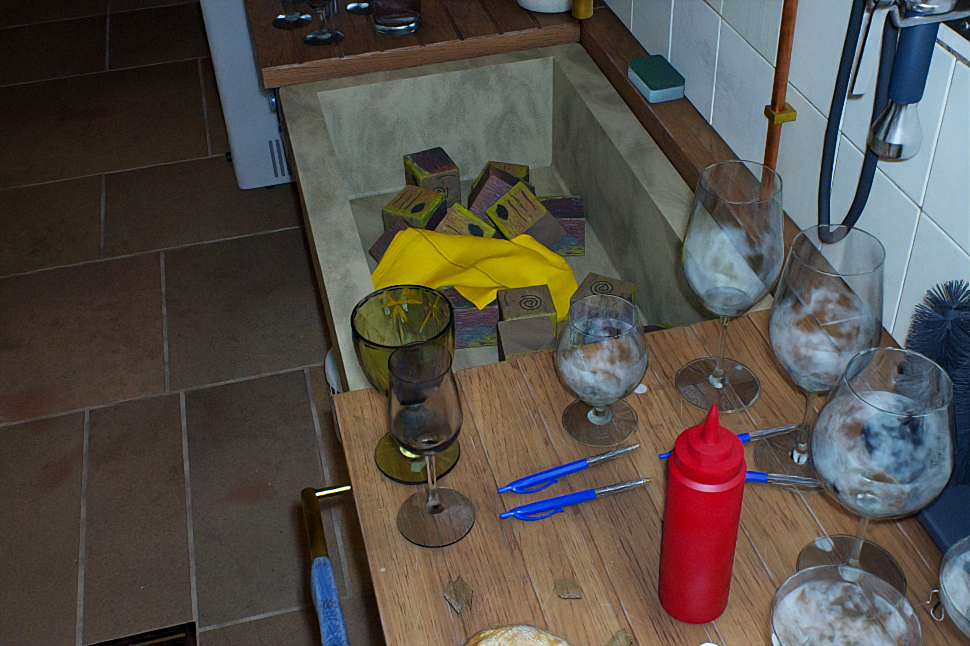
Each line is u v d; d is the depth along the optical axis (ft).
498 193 5.339
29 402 8.032
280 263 9.248
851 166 3.802
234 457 7.511
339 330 4.098
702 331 3.826
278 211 9.867
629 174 4.930
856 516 3.161
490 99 5.849
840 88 3.622
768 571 3.027
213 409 7.891
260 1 6.221
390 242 5.223
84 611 6.573
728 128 4.734
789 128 4.194
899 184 3.531
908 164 3.461
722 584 2.820
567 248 5.437
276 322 8.636
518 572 3.062
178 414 7.868
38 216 9.971
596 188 5.441
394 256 5.119
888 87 3.294
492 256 5.013
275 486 7.287
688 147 4.788
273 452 7.532
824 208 3.879
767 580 3.012
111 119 11.343
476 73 5.744
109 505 7.220
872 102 3.596
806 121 4.055
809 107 4.014
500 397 3.610
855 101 3.696
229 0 8.846
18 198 10.223
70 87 11.949
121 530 7.050
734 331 3.819
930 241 3.423
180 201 10.066
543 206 5.070
